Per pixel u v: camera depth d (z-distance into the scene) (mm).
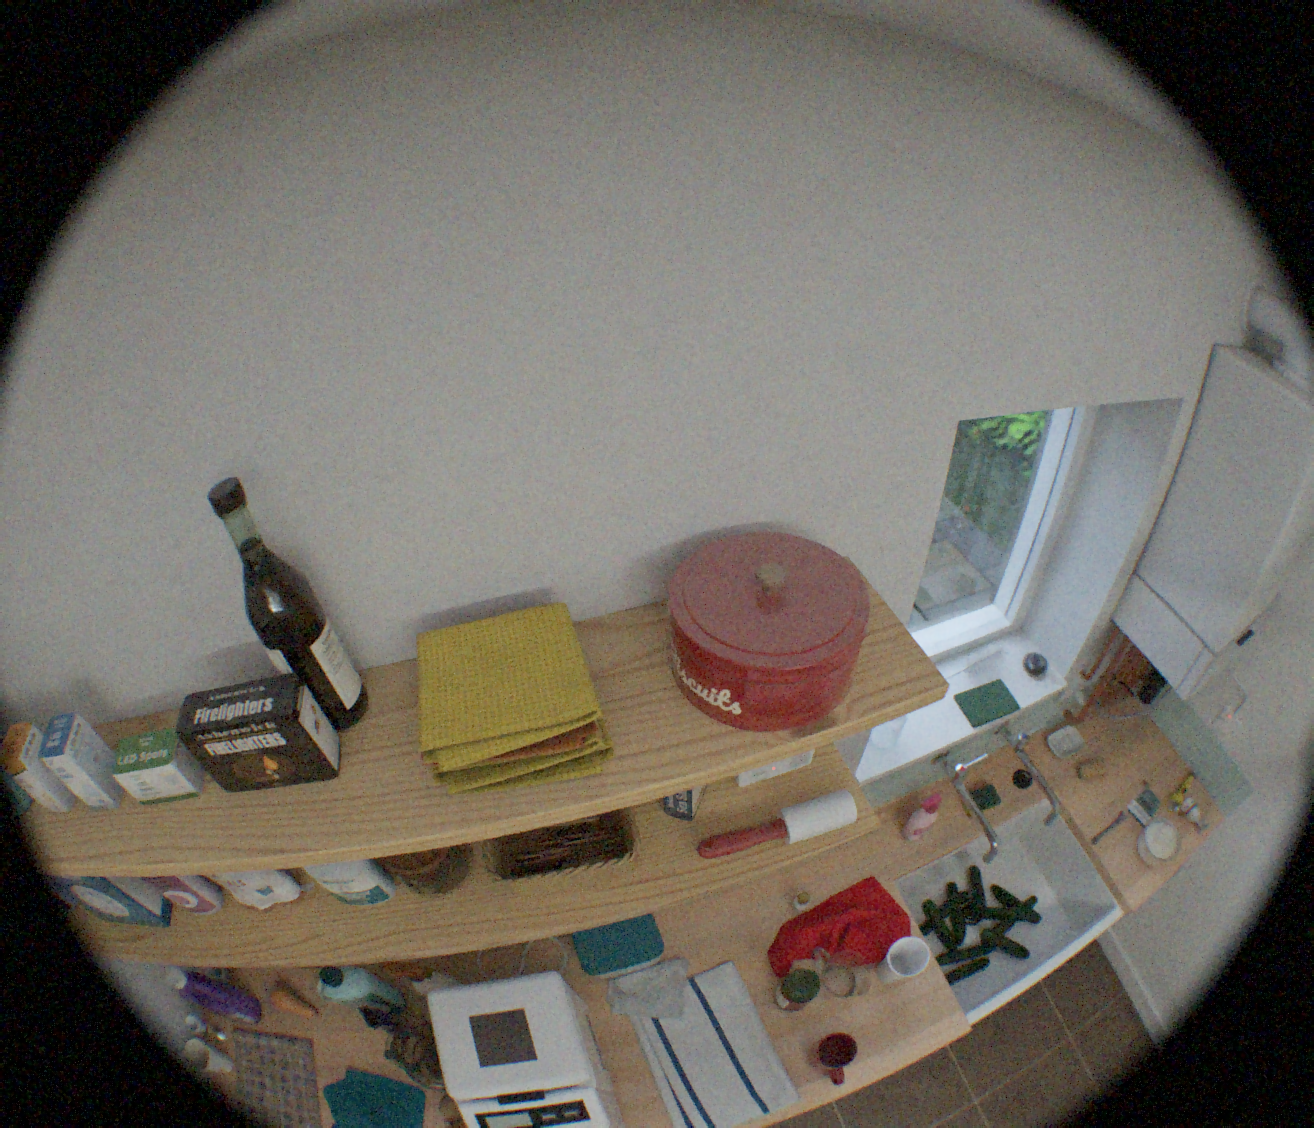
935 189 484
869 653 630
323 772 514
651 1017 1017
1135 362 713
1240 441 745
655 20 335
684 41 352
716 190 445
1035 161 478
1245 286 685
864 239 505
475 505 565
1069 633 1270
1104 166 491
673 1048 960
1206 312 695
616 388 537
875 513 729
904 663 616
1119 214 540
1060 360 666
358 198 364
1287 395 605
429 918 701
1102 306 629
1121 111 418
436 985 945
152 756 456
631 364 526
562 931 705
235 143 293
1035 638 1400
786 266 506
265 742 469
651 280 483
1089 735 1451
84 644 483
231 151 296
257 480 472
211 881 694
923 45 379
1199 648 928
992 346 623
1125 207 535
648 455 589
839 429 636
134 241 299
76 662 490
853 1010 993
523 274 448
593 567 652
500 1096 681
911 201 488
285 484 485
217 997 804
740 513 667
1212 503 848
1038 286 585
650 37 344
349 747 556
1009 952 1190
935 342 599
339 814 494
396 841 477
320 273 390
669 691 607
